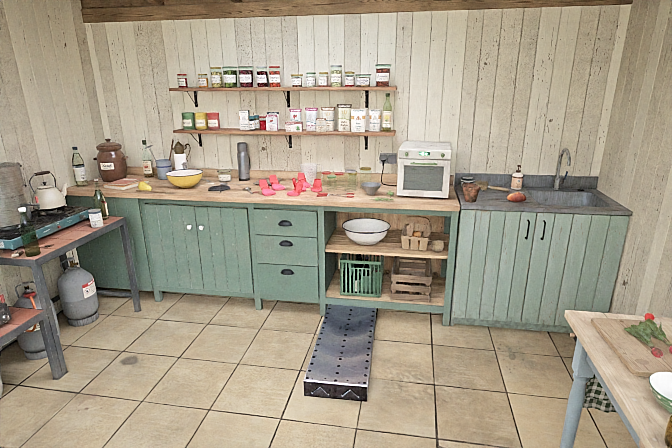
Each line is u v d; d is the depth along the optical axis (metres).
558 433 2.158
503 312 2.973
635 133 2.637
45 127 3.116
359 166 3.414
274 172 3.525
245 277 3.240
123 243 3.148
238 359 2.753
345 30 3.115
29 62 2.962
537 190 3.120
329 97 3.291
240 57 3.305
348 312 3.096
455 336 2.976
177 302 3.464
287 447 2.091
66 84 3.283
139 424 2.239
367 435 2.158
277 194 3.075
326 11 3.083
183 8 3.249
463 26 2.975
